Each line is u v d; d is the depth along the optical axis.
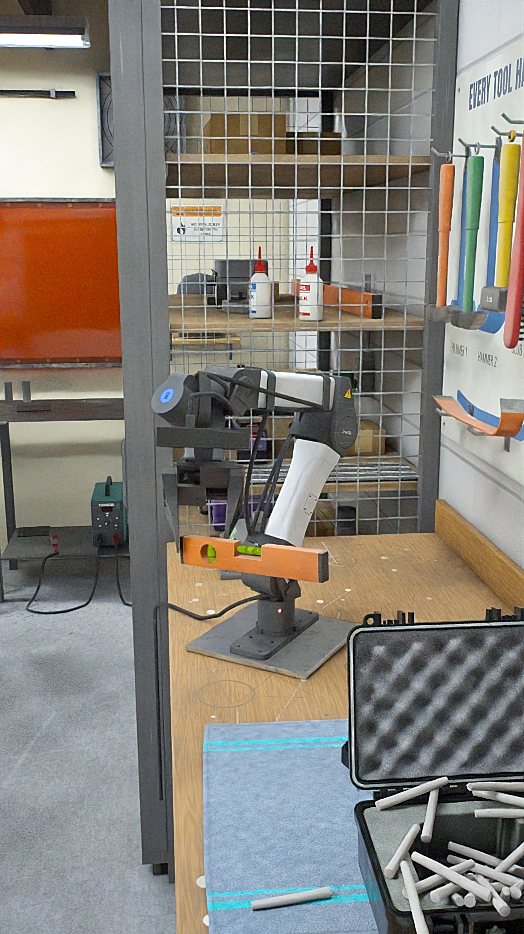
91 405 4.316
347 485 2.179
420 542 2.065
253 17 2.230
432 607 1.691
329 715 1.301
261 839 1.021
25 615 4.038
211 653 1.485
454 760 0.995
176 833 1.040
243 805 1.083
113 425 4.648
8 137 4.277
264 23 2.290
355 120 2.944
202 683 1.398
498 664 0.997
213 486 1.294
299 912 0.908
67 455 4.658
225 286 2.558
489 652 0.995
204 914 0.912
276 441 2.662
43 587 4.372
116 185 1.920
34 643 3.751
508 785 0.969
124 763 2.873
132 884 2.326
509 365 1.644
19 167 4.313
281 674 1.426
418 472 2.177
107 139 4.213
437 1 1.927
